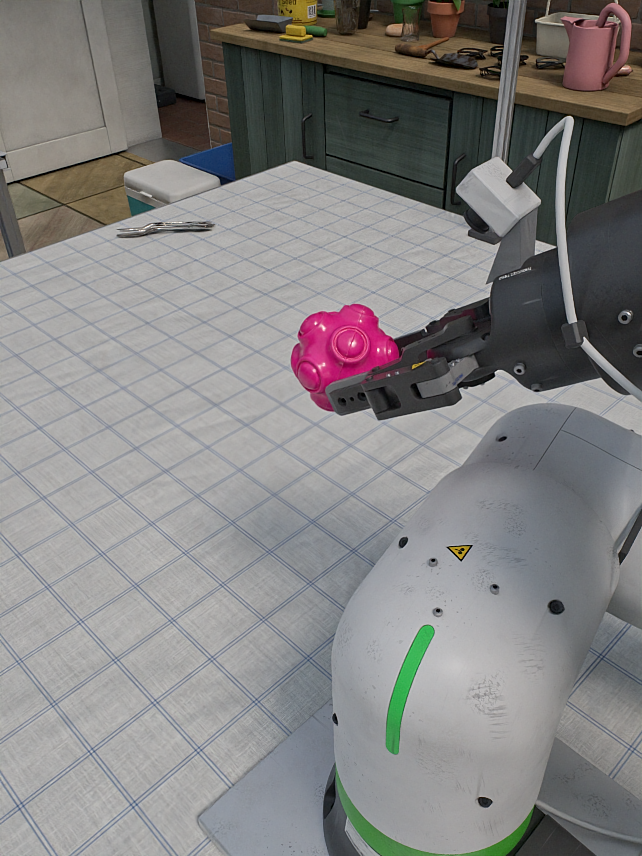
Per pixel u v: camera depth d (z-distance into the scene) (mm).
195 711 661
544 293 397
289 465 914
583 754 623
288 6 2668
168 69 5255
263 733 643
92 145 4317
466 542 443
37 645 719
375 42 2481
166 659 703
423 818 438
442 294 1239
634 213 363
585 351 370
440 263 1327
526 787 440
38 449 950
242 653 706
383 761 422
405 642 393
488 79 2091
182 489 885
